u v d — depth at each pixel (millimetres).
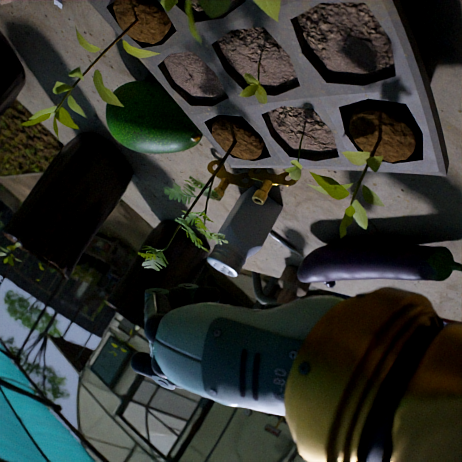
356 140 195
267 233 415
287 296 565
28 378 4666
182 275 674
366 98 169
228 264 397
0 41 403
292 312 126
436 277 293
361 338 88
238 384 127
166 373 152
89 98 435
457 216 272
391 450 78
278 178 356
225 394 133
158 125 305
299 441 93
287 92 196
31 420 2969
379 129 177
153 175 554
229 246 405
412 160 187
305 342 106
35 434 2707
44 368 15206
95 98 428
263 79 200
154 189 605
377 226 357
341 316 102
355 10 131
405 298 96
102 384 3971
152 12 181
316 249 435
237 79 210
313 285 608
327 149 227
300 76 180
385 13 121
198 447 2824
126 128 308
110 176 533
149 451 3050
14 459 1872
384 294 101
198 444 2844
